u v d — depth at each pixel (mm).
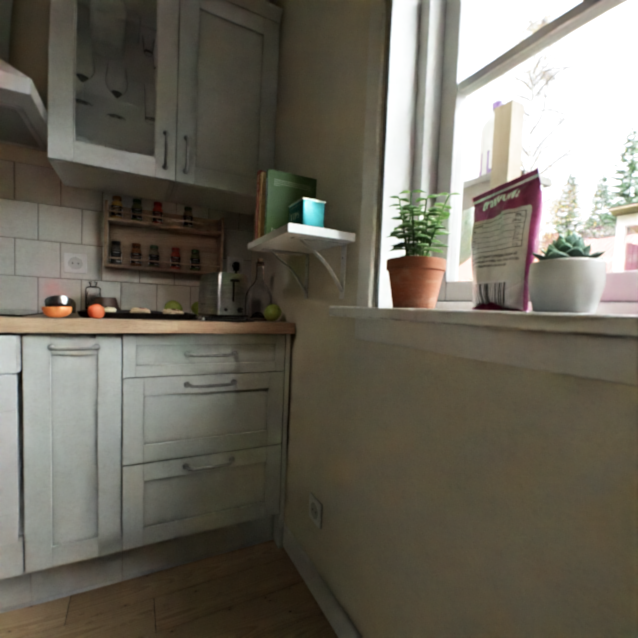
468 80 819
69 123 1186
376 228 897
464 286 824
